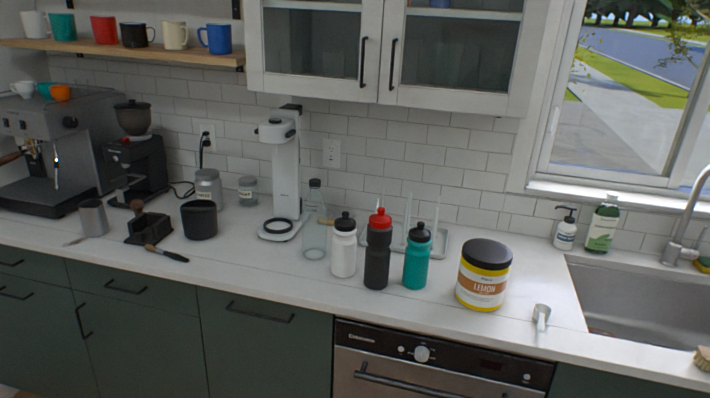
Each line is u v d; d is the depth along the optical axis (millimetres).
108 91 1736
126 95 1872
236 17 1622
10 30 1744
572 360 1095
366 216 1730
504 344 1128
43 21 1697
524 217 1633
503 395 1209
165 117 1865
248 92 1723
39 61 1878
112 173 1791
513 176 1594
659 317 1533
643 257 1537
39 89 1599
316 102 1667
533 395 1194
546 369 1147
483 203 1653
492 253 1202
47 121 1480
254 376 1469
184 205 1523
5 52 1737
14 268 1573
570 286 1356
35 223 1561
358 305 1225
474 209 1671
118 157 1622
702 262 1461
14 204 1598
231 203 1782
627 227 1551
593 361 1081
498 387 1214
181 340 1493
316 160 1761
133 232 1479
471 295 1214
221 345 1452
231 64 1447
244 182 1715
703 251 1517
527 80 1156
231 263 1389
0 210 1638
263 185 1871
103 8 1752
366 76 1259
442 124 1578
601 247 1525
